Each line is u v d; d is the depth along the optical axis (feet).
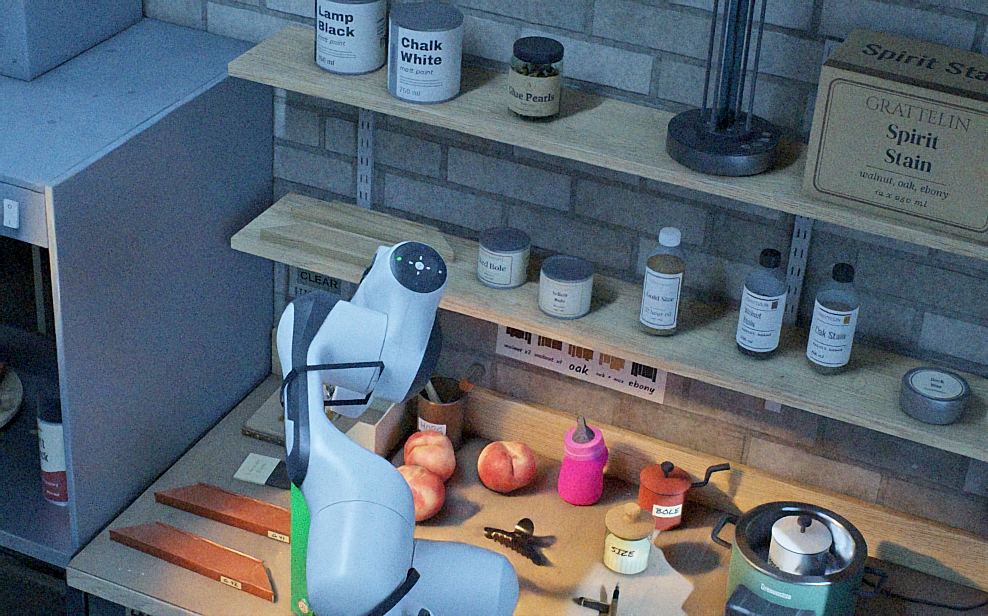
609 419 9.606
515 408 9.750
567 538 9.189
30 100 8.636
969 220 7.559
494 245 8.886
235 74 8.779
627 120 8.456
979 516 8.913
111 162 8.246
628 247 9.071
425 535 9.139
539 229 9.249
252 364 10.165
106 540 8.947
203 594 8.630
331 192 9.709
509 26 8.789
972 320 8.451
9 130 8.329
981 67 7.634
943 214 7.601
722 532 9.314
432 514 9.165
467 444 9.875
